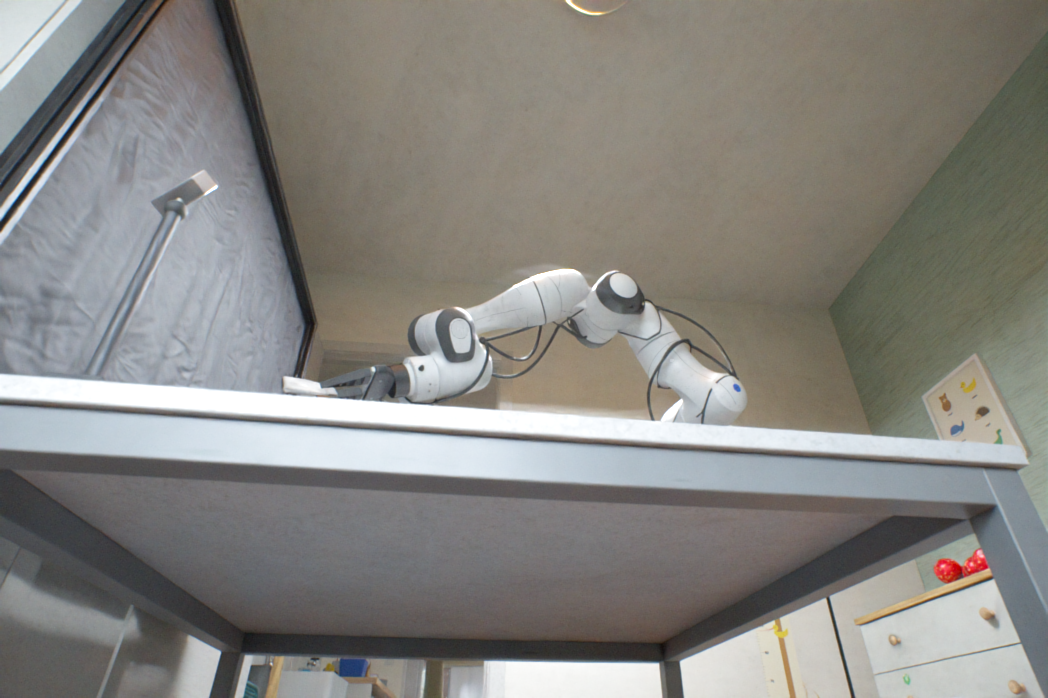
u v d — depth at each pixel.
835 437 0.687
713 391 1.257
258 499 0.785
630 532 0.897
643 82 2.262
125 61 0.909
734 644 2.315
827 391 3.059
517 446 0.632
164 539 0.924
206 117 1.268
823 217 2.822
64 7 0.965
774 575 1.112
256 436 0.595
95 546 0.881
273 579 1.121
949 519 0.748
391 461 0.602
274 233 1.757
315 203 2.742
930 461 0.696
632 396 2.910
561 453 0.635
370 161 2.554
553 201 2.743
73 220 0.880
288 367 2.019
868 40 2.127
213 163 1.320
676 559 1.017
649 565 1.046
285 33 2.101
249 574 1.093
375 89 2.281
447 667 13.449
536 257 3.044
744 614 1.251
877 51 2.160
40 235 0.808
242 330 1.570
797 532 0.906
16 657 0.933
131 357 1.058
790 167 2.585
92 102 0.843
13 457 0.564
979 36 2.117
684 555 0.998
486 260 3.060
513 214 2.807
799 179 2.639
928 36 2.116
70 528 0.820
